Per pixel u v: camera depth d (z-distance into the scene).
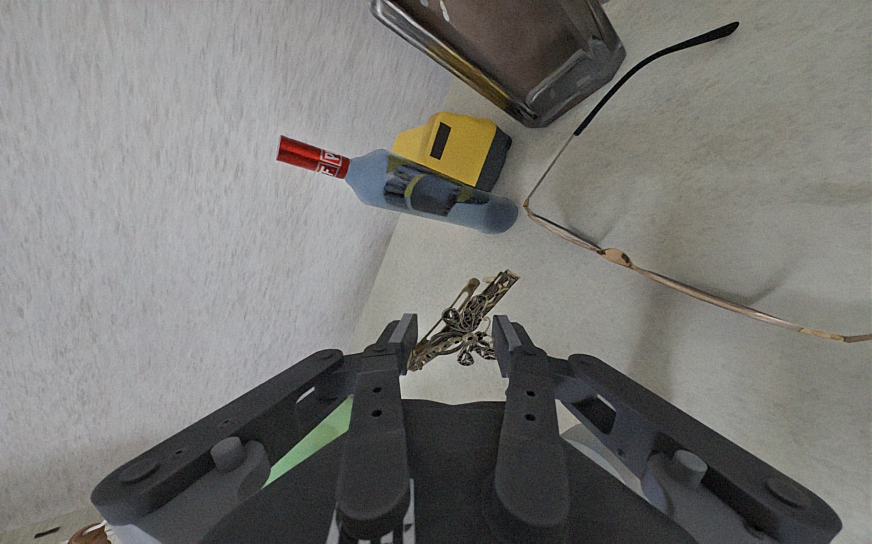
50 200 0.219
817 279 0.095
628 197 0.146
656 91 0.141
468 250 0.241
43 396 0.290
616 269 0.146
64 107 0.199
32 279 0.238
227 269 0.315
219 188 0.271
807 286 0.097
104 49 0.194
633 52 0.152
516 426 0.058
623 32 0.158
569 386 0.091
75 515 0.344
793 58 0.106
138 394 0.341
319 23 0.244
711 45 0.126
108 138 0.217
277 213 0.310
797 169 0.102
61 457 0.334
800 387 0.095
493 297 0.130
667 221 0.131
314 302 0.401
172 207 0.260
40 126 0.198
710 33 0.118
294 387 0.077
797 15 0.106
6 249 0.222
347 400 0.364
